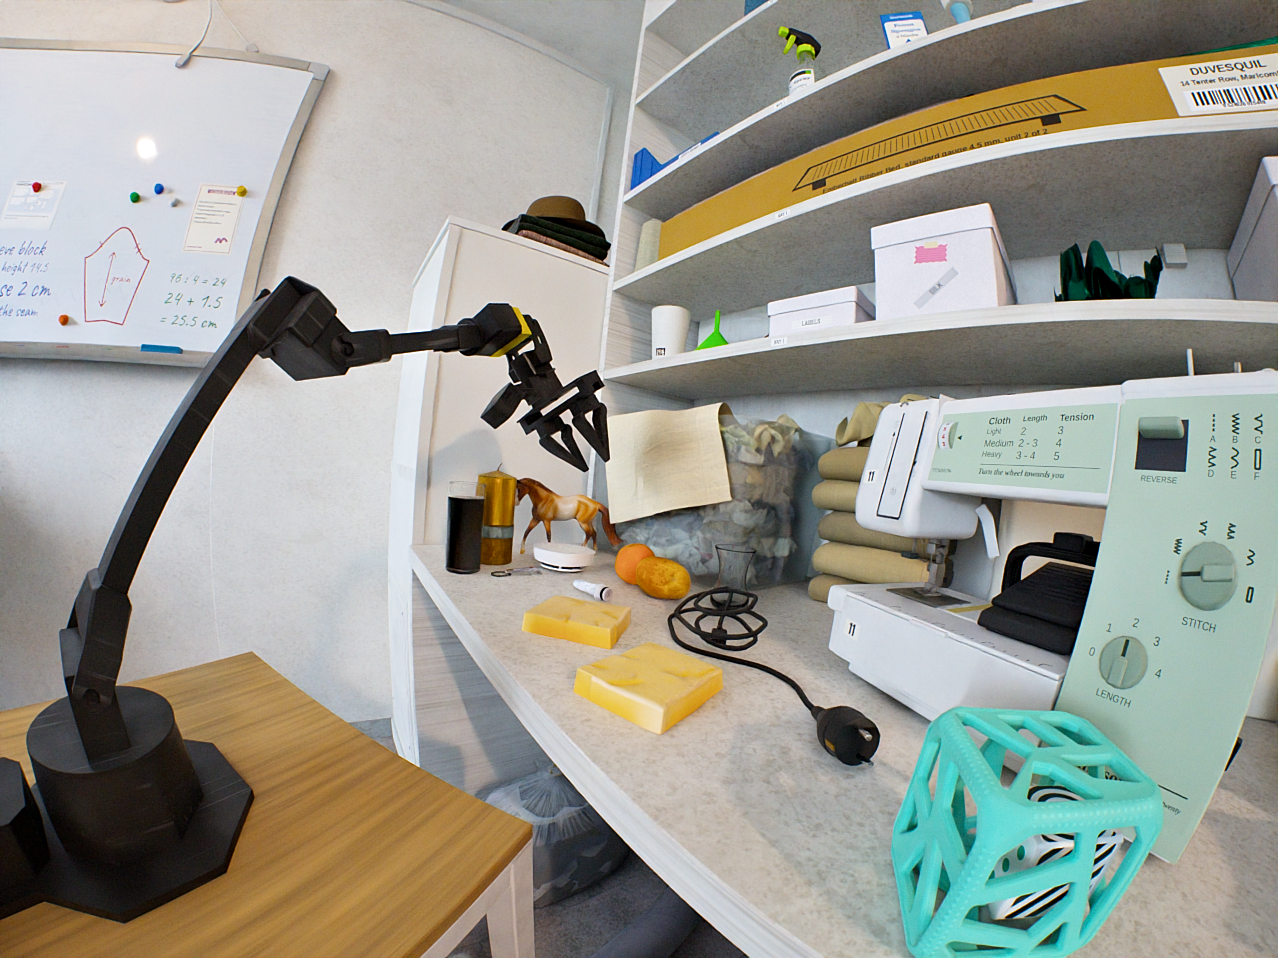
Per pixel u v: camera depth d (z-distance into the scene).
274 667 1.002
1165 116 0.178
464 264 0.827
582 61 1.352
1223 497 0.117
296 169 0.888
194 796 0.194
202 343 0.816
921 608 0.358
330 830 0.238
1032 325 0.363
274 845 0.203
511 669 0.375
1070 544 0.282
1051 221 0.422
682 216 0.851
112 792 0.125
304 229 0.943
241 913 0.139
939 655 0.297
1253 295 0.198
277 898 0.163
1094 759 0.111
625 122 1.521
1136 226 0.335
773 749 0.281
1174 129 0.170
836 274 0.780
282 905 0.160
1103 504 0.199
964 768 0.129
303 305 0.265
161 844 0.144
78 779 0.108
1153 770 0.117
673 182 0.900
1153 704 0.132
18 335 0.446
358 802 0.276
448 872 0.232
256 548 0.969
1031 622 0.257
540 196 1.359
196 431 0.223
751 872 0.170
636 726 0.305
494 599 0.566
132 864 0.118
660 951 0.573
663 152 1.067
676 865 0.189
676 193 0.944
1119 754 0.106
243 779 0.243
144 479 0.196
